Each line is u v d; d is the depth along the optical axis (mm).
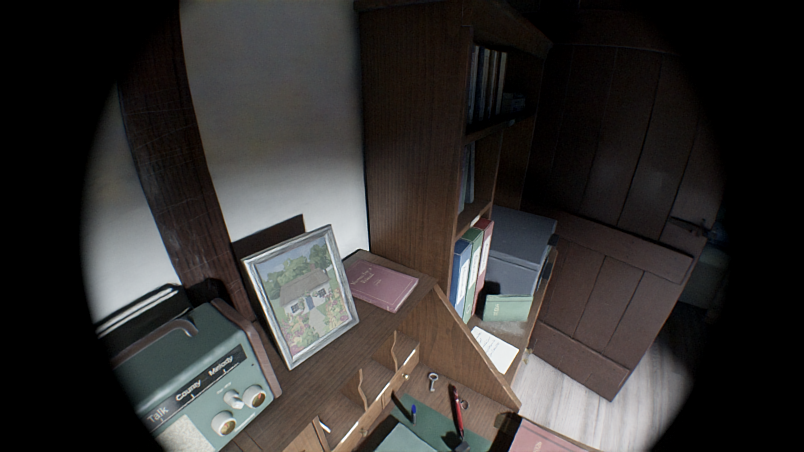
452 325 672
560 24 1020
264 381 376
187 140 375
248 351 341
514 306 909
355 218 752
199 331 324
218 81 391
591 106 1069
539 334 1586
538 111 1235
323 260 492
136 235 350
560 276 1408
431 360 773
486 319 936
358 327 542
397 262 785
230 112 421
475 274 853
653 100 902
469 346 668
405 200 682
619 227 1132
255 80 439
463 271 743
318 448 473
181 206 391
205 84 377
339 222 704
